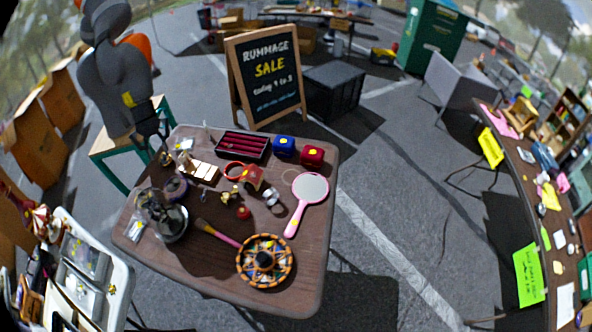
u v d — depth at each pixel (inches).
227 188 24.10
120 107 24.93
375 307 39.43
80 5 6.40
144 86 15.21
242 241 20.17
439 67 76.21
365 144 72.48
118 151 26.10
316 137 72.85
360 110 85.74
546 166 30.49
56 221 13.11
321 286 17.95
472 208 57.55
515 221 53.91
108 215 44.91
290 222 21.64
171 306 34.21
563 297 11.49
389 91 99.89
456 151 75.11
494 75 178.95
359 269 45.38
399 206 57.18
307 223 22.14
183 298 36.25
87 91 17.85
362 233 51.46
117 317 11.50
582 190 47.01
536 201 25.47
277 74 59.53
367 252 48.21
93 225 41.13
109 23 9.67
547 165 30.13
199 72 104.34
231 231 20.73
